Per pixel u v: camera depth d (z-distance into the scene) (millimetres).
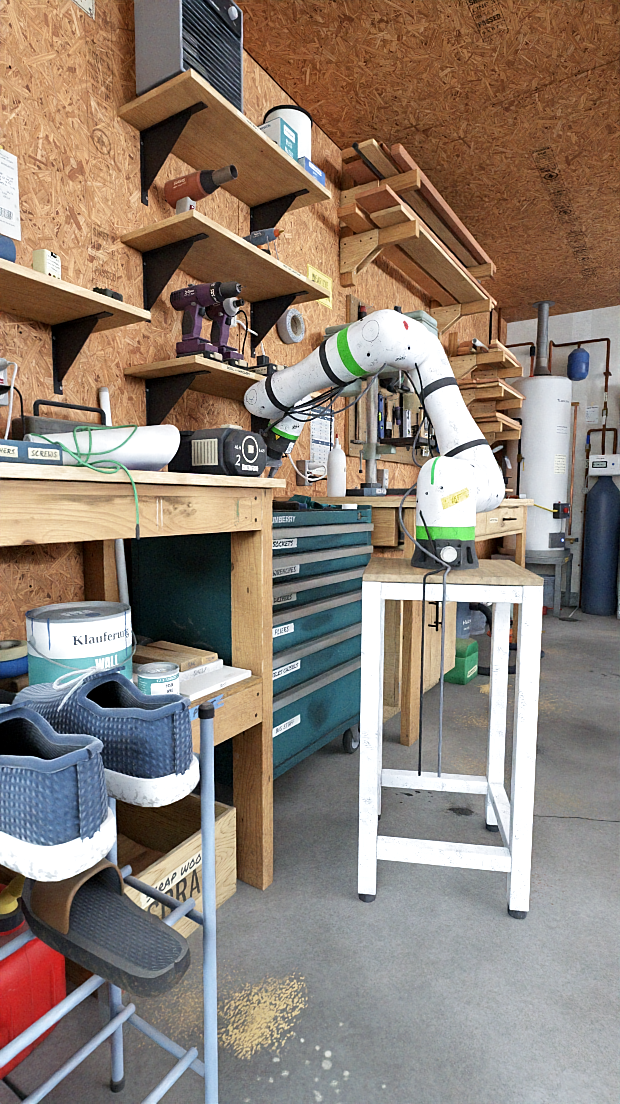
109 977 612
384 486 3007
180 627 1565
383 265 2957
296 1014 988
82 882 664
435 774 1568
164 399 1679
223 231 1545
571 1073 889
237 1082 872
